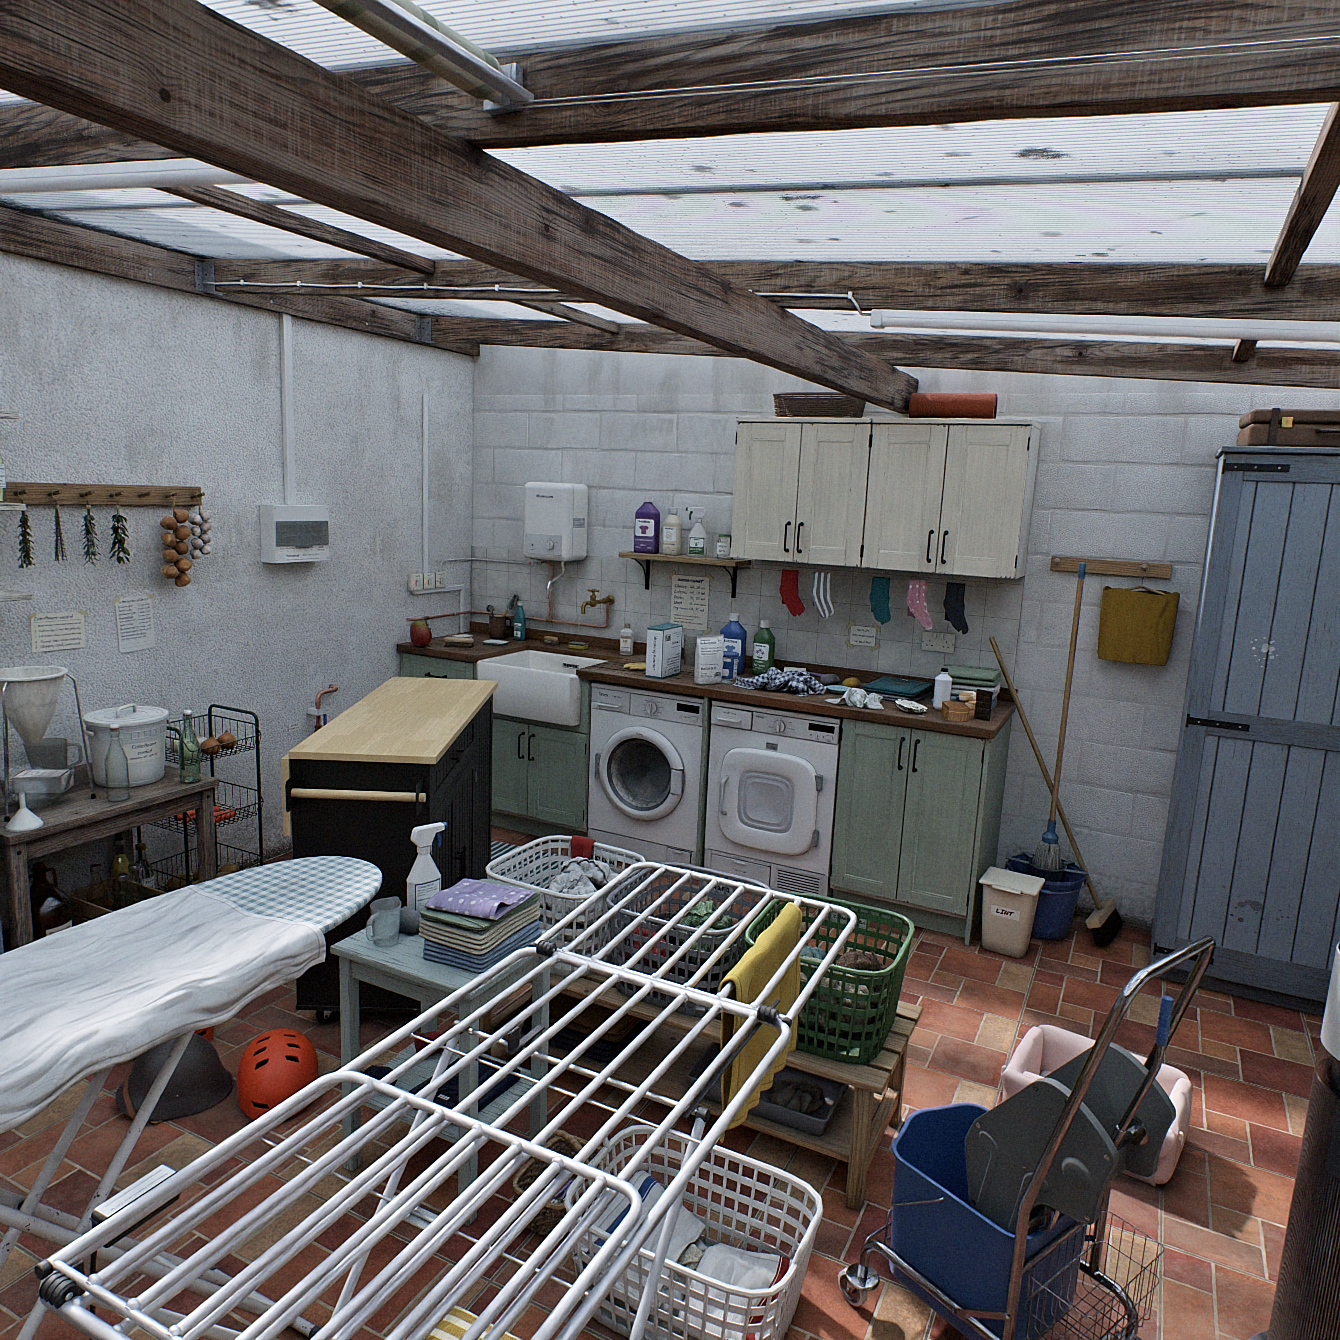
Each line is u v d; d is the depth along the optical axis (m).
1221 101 1.093
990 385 4.151
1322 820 3.385
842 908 2.045
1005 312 2.500
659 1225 2.227
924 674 4.438
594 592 4.973
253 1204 2.369
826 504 4.224
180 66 1.093
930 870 3.958
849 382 3.399
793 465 4.260
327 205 1.380
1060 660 4.174
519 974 2.410
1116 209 1.935
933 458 3.986
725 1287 1.879
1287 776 3.416
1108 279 2.378
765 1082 1.957
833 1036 2.442
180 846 4.052
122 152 1.882
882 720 3.931
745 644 4.627
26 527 3.277
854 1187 2.432
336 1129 2.654
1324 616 3.300
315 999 3.104
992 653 4.288
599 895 2.094
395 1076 1.467
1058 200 1.916
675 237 2.580
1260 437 3.382
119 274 3.490
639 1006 2.670
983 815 3.840
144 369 3.664
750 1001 1.860
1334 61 1.026
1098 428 3.982
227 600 4.113
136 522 3.709
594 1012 2.894
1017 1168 1.841
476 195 1.559
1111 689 4.099
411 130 1.417
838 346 3.246
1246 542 3.373
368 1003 3.109
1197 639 3.503
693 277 2.260
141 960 1.692
